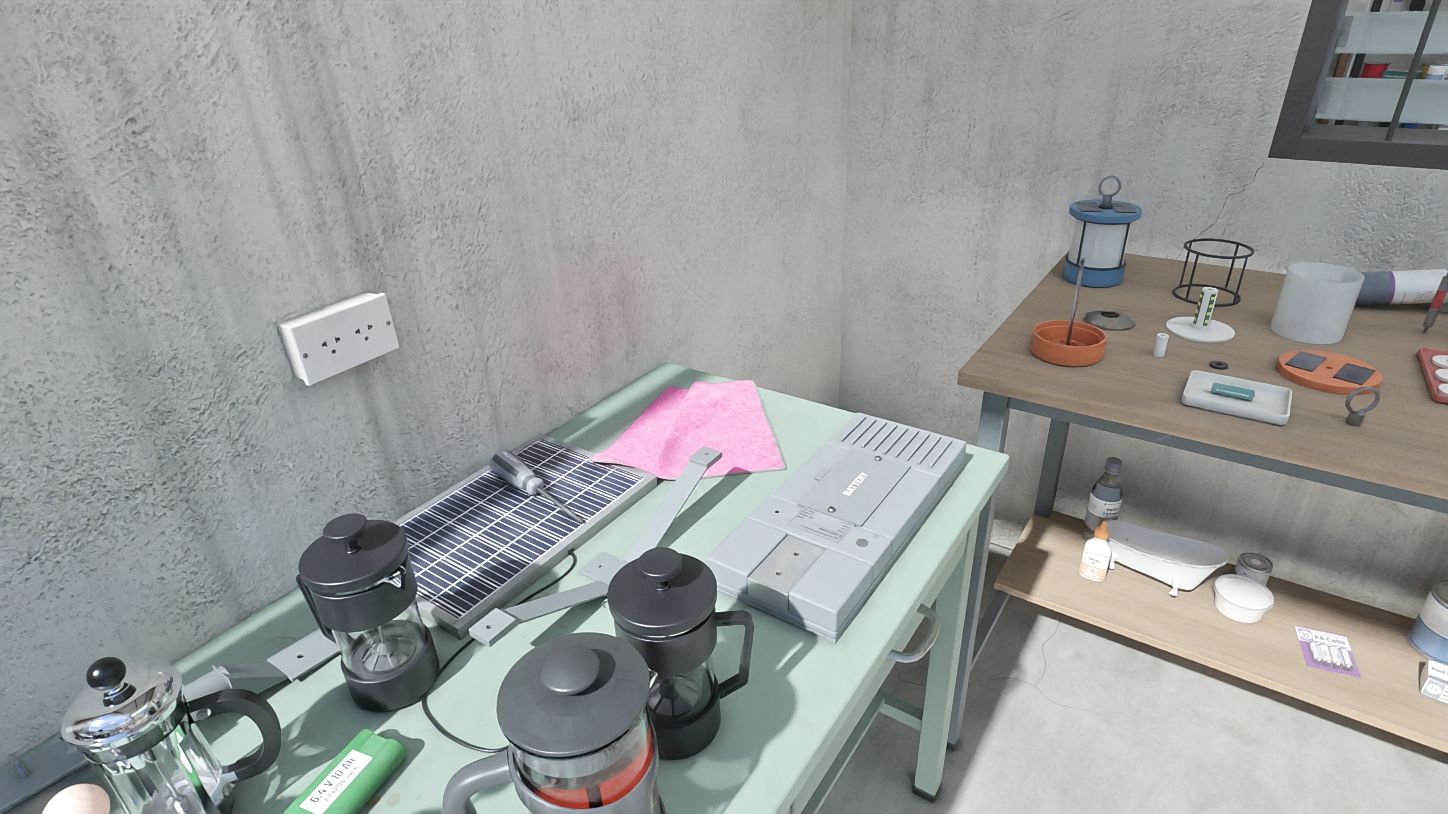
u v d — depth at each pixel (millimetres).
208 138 773
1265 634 1545
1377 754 1528
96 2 677
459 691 809
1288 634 1542
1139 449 1799
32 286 688
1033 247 1746
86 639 791
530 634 876
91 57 684
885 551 912
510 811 689
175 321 788
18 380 696
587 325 1290
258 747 759
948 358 1980
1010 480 2024
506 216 1099
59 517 747
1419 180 1334
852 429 1138
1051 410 1163
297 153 846
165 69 730
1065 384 1127
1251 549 1749
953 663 1311
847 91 1831
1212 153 1485
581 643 577
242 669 799
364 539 753
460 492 1100
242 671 795
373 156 917
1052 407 1160
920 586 917
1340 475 982
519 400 1205
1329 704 1401
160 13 717
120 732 589
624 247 1319
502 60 1031
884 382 2119
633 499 1080
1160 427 1044
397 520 1046
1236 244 1372
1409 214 1360
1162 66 1473
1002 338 1274
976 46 1642
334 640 812
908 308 1986
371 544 746
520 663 564
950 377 1999
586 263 1253
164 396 796
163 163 747
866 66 1791
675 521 1046
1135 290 1432
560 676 524
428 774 725
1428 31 1257
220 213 798
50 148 676
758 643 849
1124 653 1777
